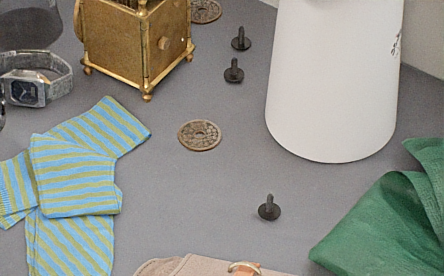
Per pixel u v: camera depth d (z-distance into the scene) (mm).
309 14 942
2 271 948
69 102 1087
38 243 962
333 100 986
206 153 1042
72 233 970
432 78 1113
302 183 1017
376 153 1043
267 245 968
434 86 1105
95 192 990
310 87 984
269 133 1060
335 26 939
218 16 1172
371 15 936
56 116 1074
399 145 1050
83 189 992
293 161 1035
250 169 1028
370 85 983
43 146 1011
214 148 1046
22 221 985
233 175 1023
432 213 963
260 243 969
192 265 912
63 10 1181
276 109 1030
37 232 971
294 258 958
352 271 926
